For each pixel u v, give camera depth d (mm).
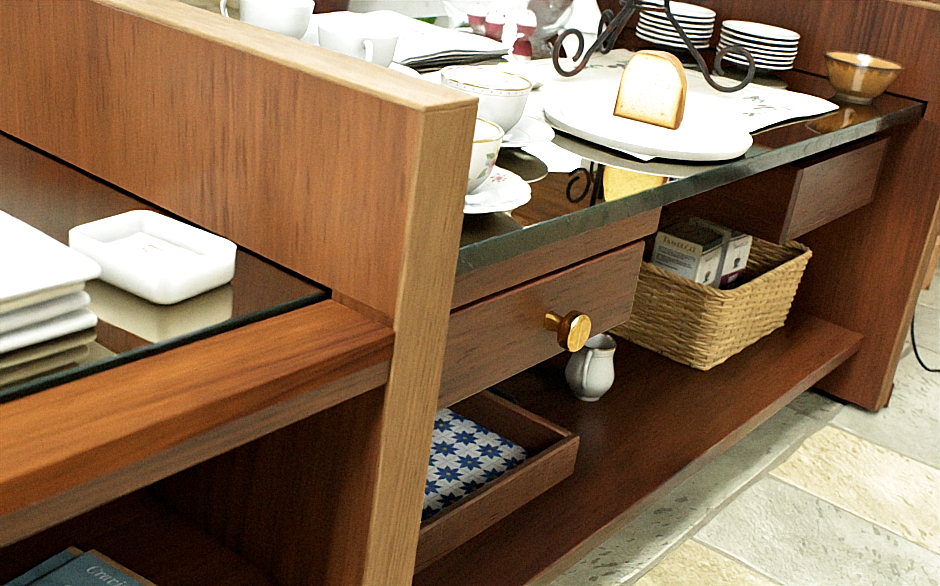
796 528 1473
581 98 1274
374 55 1190
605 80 1462
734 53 1687
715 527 1449
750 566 1382
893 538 1483
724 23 1698
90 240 666
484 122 911
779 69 1670
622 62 1590
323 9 3669
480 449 1274
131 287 656
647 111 1196
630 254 1038
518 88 1042
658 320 1586
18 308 580
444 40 1518
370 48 1162
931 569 1427
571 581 1300
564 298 964
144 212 722
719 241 1630
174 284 648
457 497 1177
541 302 934
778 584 1355
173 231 715
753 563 1386
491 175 941
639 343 1619
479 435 1303
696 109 1373
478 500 1108
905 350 2103
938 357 2089
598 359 1412
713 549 1405
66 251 604
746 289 1542
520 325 919
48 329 590
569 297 970
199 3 4438
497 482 1136
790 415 1780
